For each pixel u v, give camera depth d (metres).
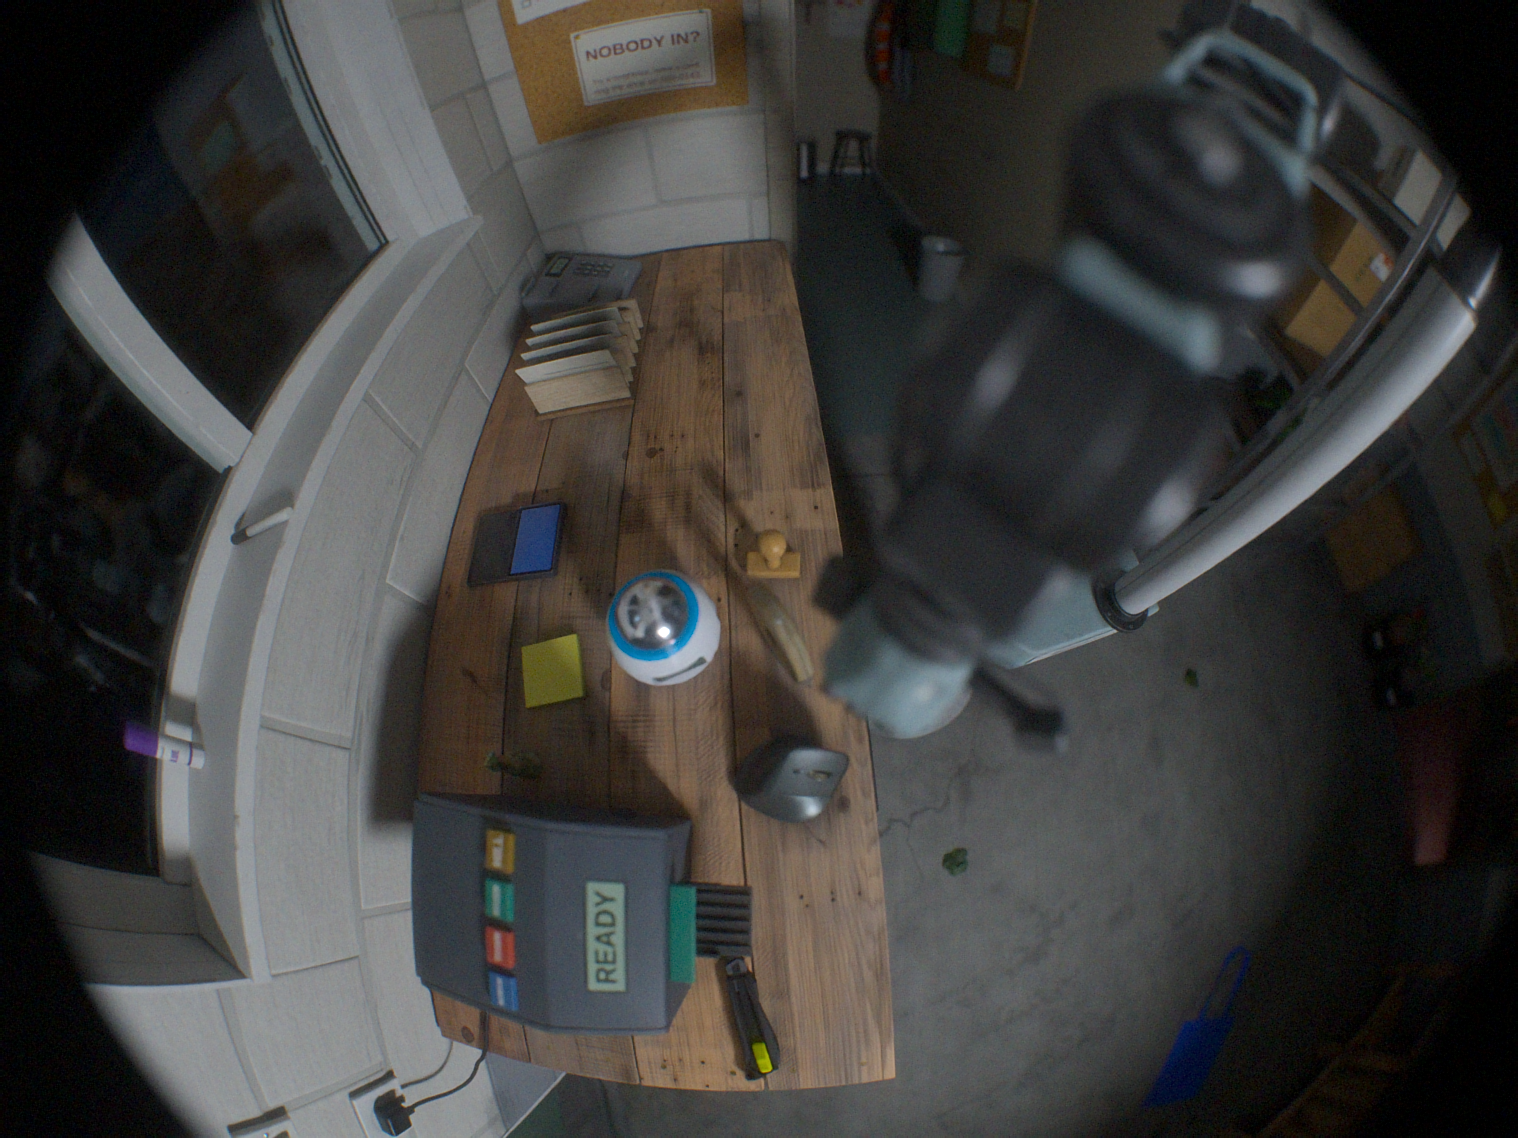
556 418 0.664
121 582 0.869
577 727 0.480
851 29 1.768
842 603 0.219
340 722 0.352
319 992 0.192
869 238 2.454
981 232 1.737
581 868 0.302
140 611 1.038
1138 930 1.001
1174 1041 0.766
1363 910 0.697
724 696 0.492
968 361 0.095
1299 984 0.678
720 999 0.363
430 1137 0.188
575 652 0.504
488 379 0.687
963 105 1.416
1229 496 0.302
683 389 0.673
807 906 0.404
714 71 0.514
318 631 0.338
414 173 0.422
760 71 0.528
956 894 1.127
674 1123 0.818
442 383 0.557
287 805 0.253
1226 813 1.111
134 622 0.979
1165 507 0.078
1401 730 1.030
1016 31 0.785
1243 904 0.948
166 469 1.218
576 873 0.299
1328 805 1.013
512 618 0.534
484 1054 0.307
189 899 0.128
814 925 0.395
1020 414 0.092
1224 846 1.063
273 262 1.741
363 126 0.290
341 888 0.285
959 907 1.110
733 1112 0.846
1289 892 0.908
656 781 0.457
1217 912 0.963
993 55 0.995
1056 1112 0.736
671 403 0.662
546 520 0.571
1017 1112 0.766
